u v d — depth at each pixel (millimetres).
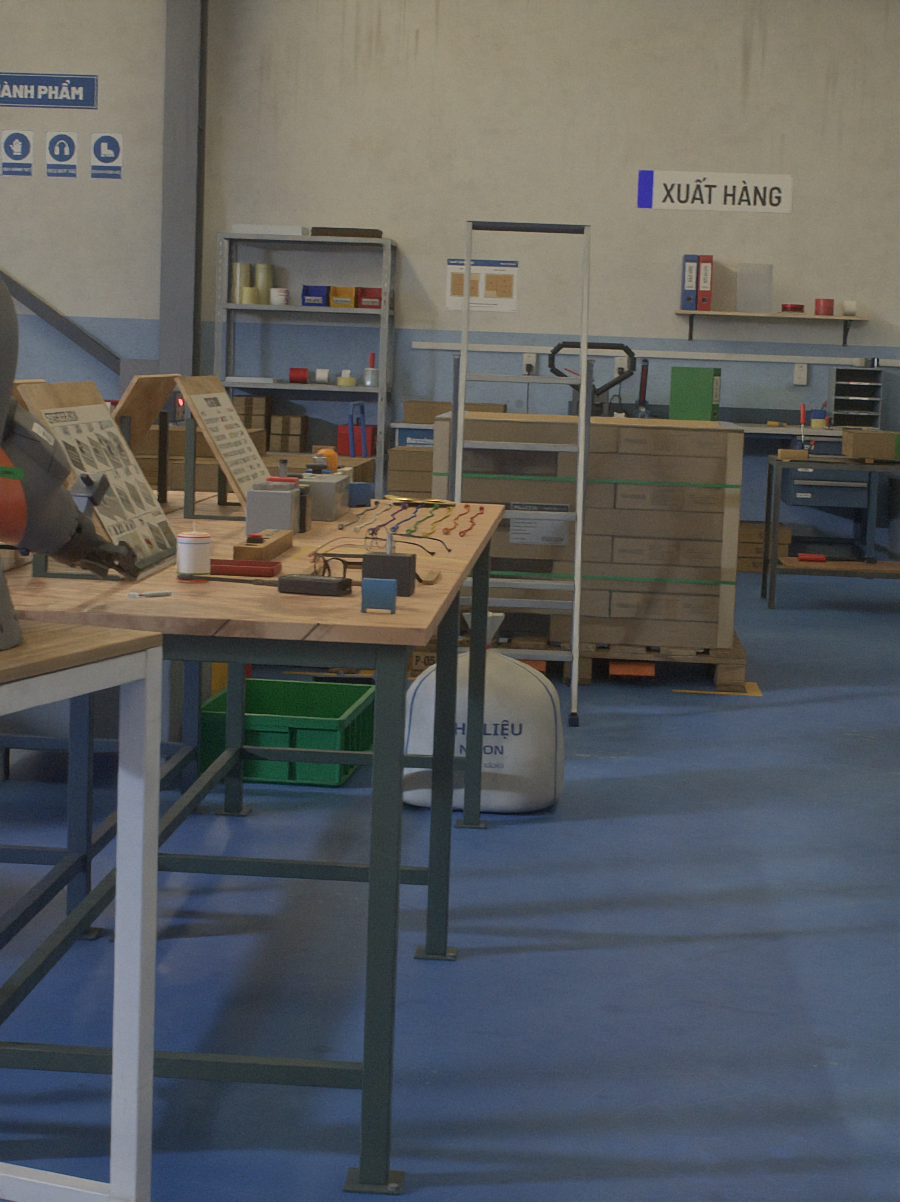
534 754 5363
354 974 3964
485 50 12294
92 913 3729
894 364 12317
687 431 7504
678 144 12279
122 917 2514
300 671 7639
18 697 2218
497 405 11924
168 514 4537
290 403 12599
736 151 12261
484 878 4727
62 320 12530
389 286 12102
